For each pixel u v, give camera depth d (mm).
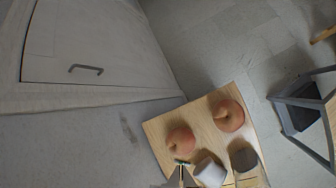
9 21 112
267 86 814
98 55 401
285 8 674
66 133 199
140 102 492
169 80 987
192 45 1078
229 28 933
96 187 191
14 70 126
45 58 209
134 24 887
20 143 108
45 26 221
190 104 340
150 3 1271
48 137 161
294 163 649
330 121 190
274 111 784
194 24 1065
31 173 102
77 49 322
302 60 654
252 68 867
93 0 501
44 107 166
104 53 436
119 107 377
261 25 807
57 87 211
